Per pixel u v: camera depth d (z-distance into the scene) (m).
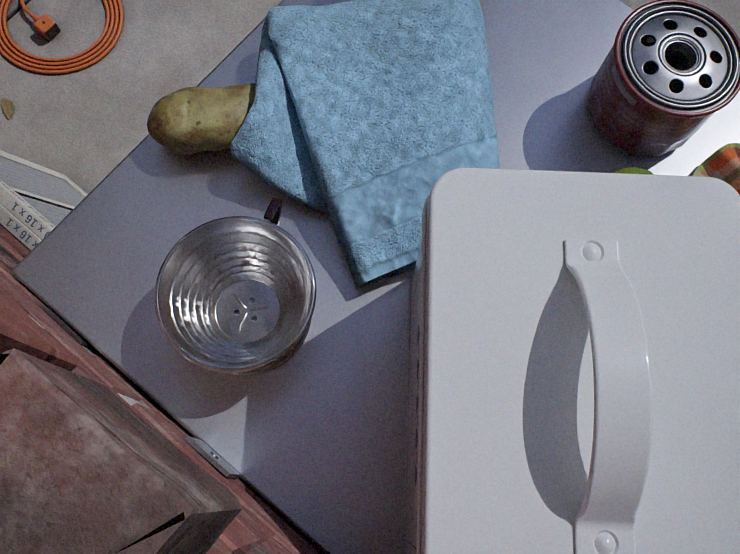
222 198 0.631
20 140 1.618
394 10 0.622
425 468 0.385
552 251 0.416
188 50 1.683
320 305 0.608
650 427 0.353
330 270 0.616
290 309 0.582
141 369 0.591
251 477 0.571
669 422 0.392
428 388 0.395
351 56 0.616
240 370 0.529
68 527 0.180
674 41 0.582
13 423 0.188
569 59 0.672
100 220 0.624
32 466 0.185
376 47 0.618
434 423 0.390
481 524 0.377
